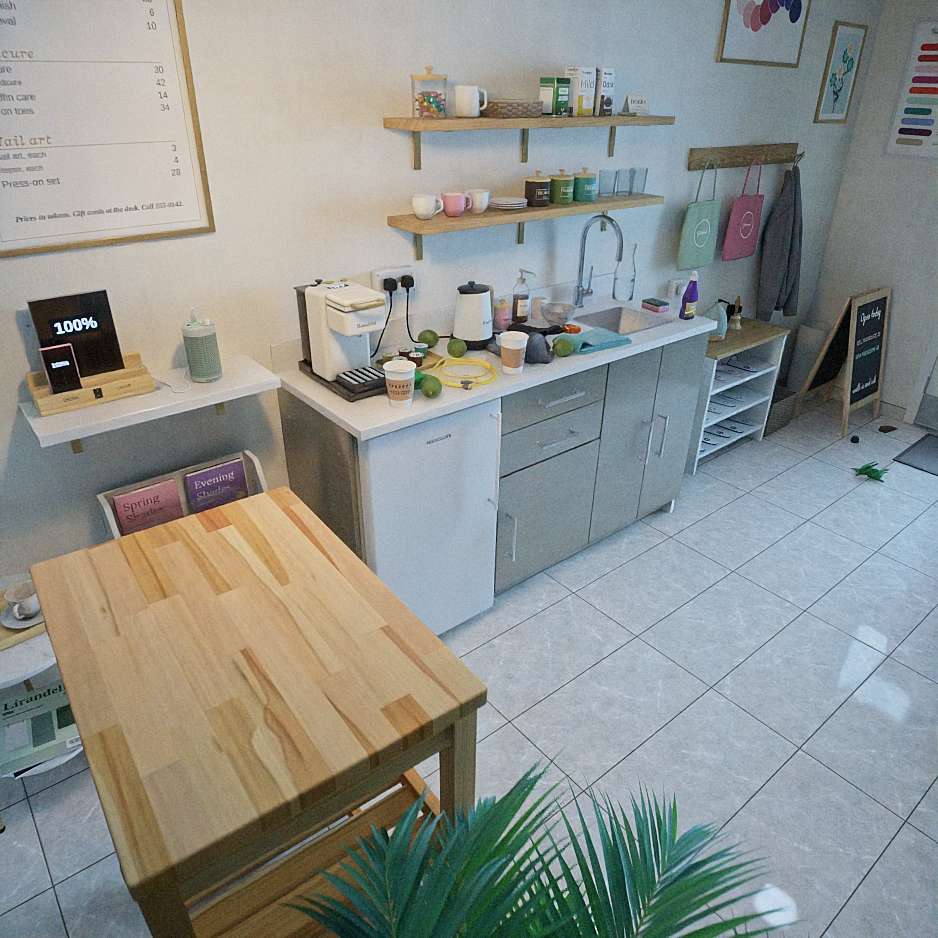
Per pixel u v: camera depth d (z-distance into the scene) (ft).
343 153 6.568
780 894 5.406
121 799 2.680
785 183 11.385
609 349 7.757
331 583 3.872
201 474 6.610
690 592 8.687
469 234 7.885
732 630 8.084
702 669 7.536
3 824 5.816
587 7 7.675
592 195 8.224
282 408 7.093
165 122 5.485
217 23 5.473
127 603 3.696
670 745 6.656
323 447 6.577
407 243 7.412
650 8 8.259
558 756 6.535
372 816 4.077
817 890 5.433
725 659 7.671
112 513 6.034
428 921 2.397
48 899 5.282
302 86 6.085
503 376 6.989
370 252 7.173
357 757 2.873
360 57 6.306
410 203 7.243
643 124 8.034
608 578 8.916
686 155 9.739
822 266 13.594
